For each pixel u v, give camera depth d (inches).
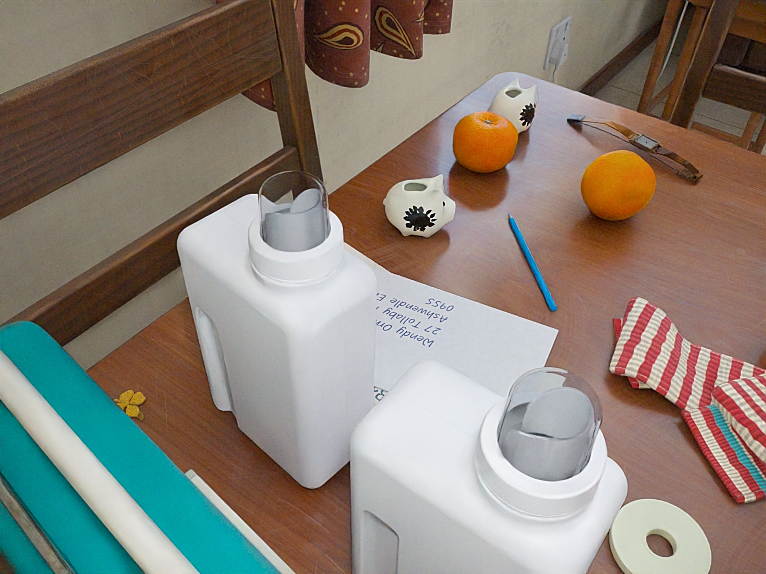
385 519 11.50
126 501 9.13
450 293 21.50
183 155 37.95
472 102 30.51
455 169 26.68
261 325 13.21
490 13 59.91
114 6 30.64
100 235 35.65
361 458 10.77
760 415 17.64
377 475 10.76
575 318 21.03
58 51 29.42
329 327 12.96
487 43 61.93
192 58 23.41
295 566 15.28
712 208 25.26
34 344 12.59
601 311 21.27
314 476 15.93
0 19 26.88
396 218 23.13
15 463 10.76
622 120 29.70
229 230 14.06
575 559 9.36
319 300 12.76
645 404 18.73
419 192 22.73
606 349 20.15
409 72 53.31
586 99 30.97
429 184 23.02
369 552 13.25
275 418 15.27
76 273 35.44
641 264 22.91
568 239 23.76
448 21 39.30
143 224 37.75
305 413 14.20
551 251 23.28
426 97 57.17
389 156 27.23
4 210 19.92
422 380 11.40
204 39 23.55
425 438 10.58
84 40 30.18
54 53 29.32
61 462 9.55
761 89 34.97
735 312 21.38
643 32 101.10
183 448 17.40
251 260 12.82
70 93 20.35
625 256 23.19
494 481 9.36
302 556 15.45
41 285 33.98
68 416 11.43
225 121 39.45
